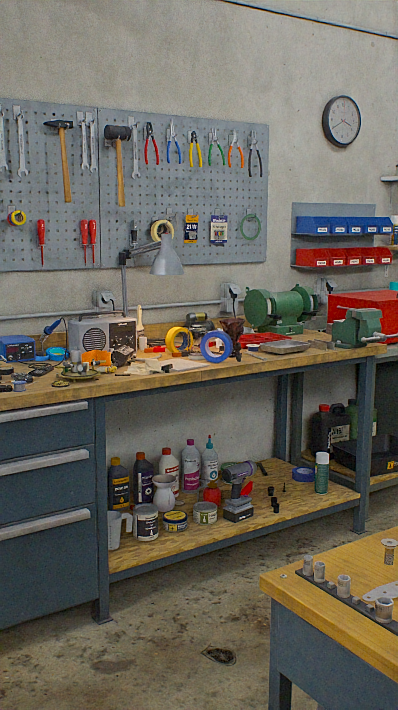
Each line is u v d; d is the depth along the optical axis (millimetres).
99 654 2368
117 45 2927
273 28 3356
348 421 3718
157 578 2871
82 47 2844
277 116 3451
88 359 2618
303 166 3594
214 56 3197
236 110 3310
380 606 1056
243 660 2340
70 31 2806
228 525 2909
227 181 3328
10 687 2199
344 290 3900
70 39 2811
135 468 3082
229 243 3391
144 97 3033
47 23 2750
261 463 3614
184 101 3146
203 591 2772
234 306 3414
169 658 2348
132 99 3003
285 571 1225
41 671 2278
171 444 3400
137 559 2614
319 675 1114
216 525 2908
